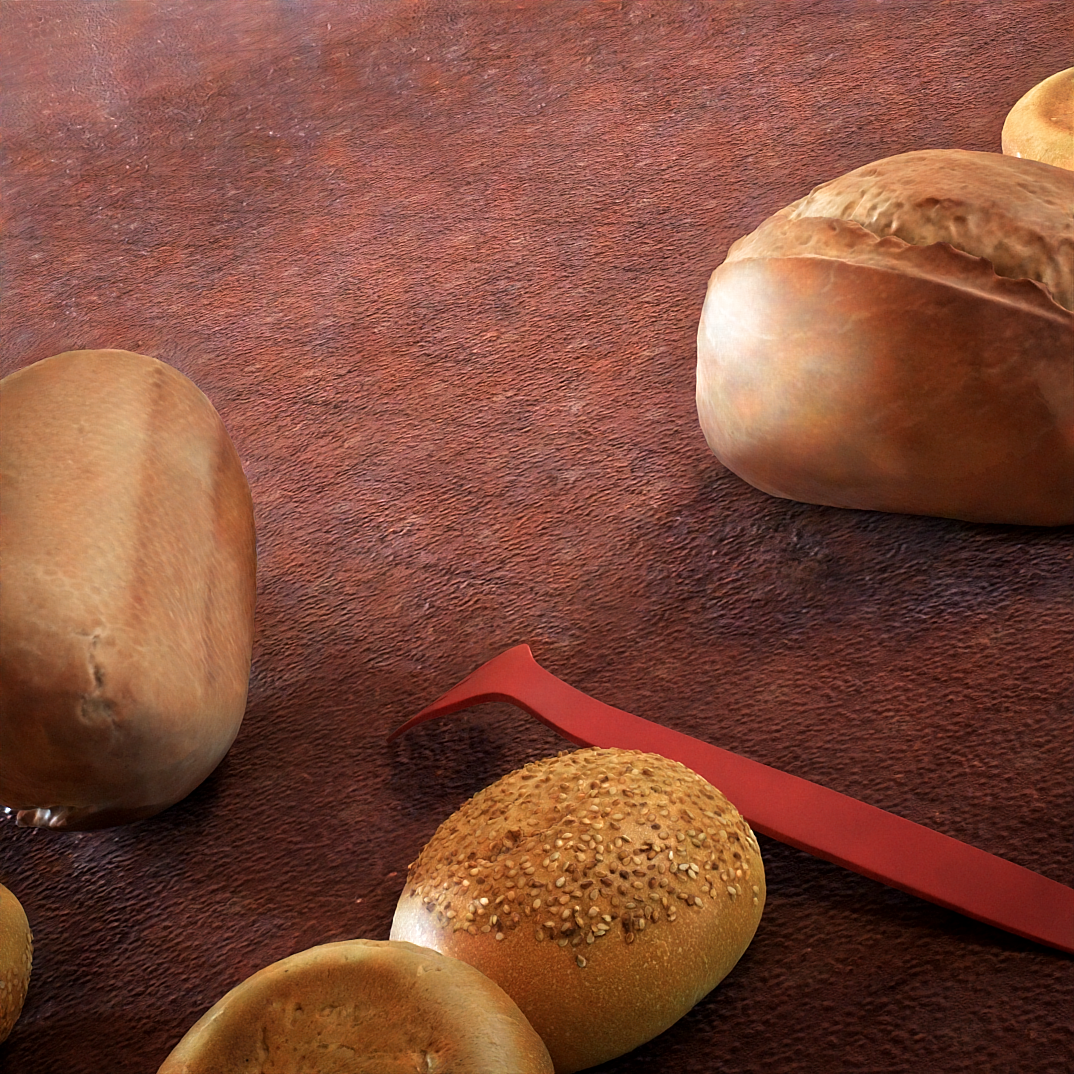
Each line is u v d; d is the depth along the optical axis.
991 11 0.979
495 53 1.201
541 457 0.703
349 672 0.615
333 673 0.617
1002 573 0.551
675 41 1.103
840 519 0.603
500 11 1.289
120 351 0.627
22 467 0.569
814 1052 0.419
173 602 0.549
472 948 0.434
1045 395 0.532
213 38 1.496
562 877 0.435
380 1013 0.407
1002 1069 0.400
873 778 0.491
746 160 0.902
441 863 0.454
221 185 1.136
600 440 0.700
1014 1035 0.406
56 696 0.514
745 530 0.614
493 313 0.836
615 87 1.063
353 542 0.691
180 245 1.059
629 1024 0.424
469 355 0.804
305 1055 0.404
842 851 0.458
